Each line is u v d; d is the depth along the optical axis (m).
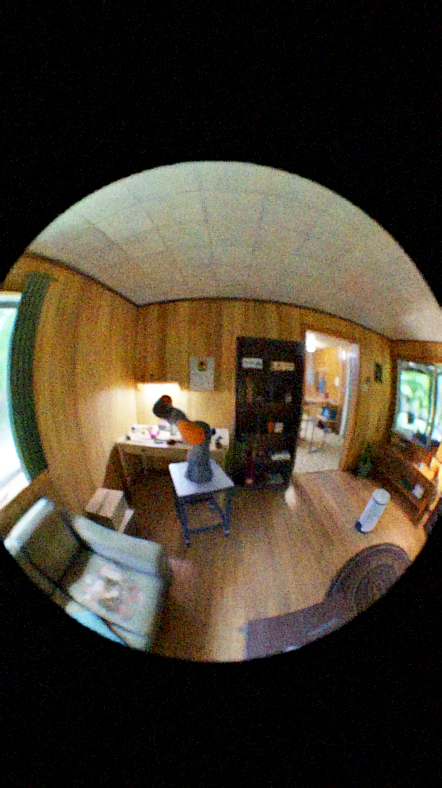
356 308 1.343
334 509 1.546
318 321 1.889
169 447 1.677
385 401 2.015
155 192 0.205
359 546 0.851
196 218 0.520
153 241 0.712
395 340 1.610
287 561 1.025
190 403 2.239
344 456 2.309
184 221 0.541
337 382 4.092
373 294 0.837
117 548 0.636
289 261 0.925
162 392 2.230
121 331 1.731
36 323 0.503
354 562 0.686
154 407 1.440
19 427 0.485
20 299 0.254
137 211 0.338
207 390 2.191
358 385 2.015
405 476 1.338
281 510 1.727
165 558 0.714
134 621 0.228
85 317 1.077
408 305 0.506
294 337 1.974
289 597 0.623
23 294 0.256
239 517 1.677
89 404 1.329
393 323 1.121
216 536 1.415
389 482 1.604
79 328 1.041
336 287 1.086
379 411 2.064
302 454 3.094
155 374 2.185
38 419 0.717
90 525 0.723
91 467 1.316
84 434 1.255
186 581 0.882
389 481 1.627
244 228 0.614
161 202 0.313
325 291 1.258
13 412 0.434
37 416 0.707
